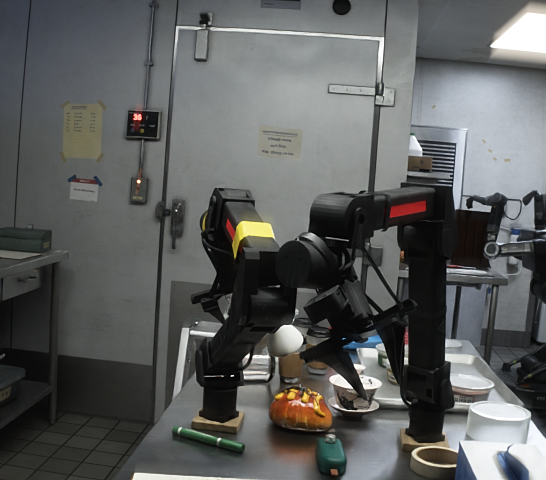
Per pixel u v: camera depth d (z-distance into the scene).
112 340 3.775
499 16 4.445
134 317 3.755
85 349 3.793
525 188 6.229
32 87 3.715
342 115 3.540
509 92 6.179
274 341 1.403
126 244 3.730
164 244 3.666
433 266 1.186
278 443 1.257
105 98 3.684
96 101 3.689
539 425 4.160
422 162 4.552
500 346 6.338
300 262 0.946
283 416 1.316
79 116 3.702
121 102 3.678
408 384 1.255
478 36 5.117
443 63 6.213
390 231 3.605
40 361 3.819
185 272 3.667
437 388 1.233
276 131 3.574
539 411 4.081
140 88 3.664
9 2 3.693
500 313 6.328
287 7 3.567
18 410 3.167
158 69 3.648
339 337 0.976
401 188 1.155
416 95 6.256
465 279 3.964
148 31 3.639
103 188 3.719
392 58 3.541
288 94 3.555
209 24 3.597
